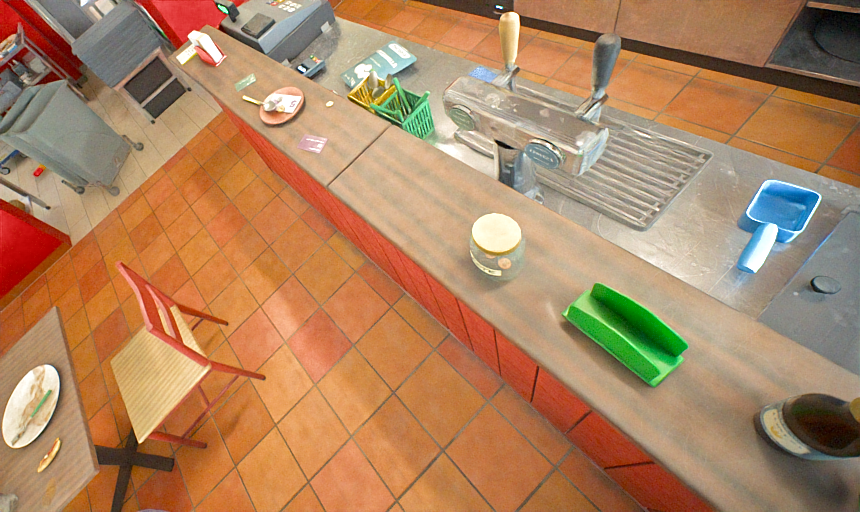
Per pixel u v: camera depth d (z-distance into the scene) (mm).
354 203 989
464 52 2534
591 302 668
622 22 1909
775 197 779
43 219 3639
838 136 1493
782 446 486
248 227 2512
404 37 2865
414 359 1697
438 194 904
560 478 1317
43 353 1636
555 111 716
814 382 523
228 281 2348
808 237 731
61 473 1296
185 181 3047
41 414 1455
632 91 1926
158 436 1618
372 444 1595
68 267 3086
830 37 1559
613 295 613
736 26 1582
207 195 2847
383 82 1255
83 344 2573
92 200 3460
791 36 1592
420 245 857
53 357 1598
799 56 1573
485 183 870
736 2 1529
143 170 3373
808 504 474
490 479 1389
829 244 700
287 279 2185
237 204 2667
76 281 2954
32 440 1394
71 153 2979
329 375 1811
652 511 1076
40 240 3036
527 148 742
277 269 2246
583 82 2064
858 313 643
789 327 667
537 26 2363
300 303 2070
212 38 1819
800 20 1524
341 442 1646
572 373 633
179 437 1726
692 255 788
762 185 762
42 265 3147
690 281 768
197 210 2805
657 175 889
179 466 1881
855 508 459
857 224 699
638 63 1991
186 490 1808
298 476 1645
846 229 701
